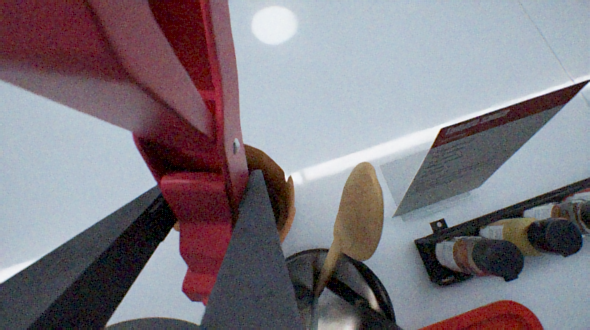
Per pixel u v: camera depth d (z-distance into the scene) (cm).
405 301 37.3
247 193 9.9
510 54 46.8
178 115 5.2
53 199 41.5
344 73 46.2
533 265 38.3
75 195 41.6
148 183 41.9
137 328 13.5
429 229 39.7
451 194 39.1
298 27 48.7
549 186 41.0
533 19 48.5
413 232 39.6
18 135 44.2
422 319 36.8
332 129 43.7
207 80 8.4
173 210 10.3
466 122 22.3
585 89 45.0
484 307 35.0
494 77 45.7
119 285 7.7
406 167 42.0
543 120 27.0
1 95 46.0
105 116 5.6
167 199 9.7
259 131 43.8
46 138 44.0
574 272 38.0
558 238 27.3
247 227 7.9
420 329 34.6
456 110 44.3
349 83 45.8
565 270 38.1
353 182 13.7
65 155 43.2
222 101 7.2
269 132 43.7
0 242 40.0
